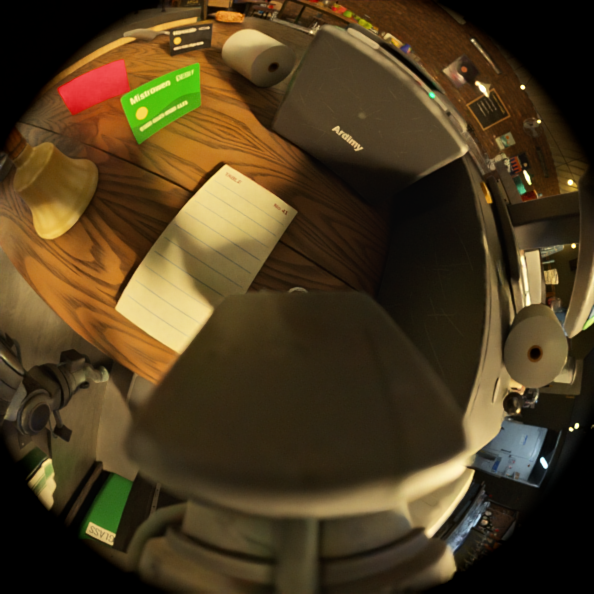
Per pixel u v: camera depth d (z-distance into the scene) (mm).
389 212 207
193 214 118
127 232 103
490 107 1119
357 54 55
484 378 73
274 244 140
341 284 167
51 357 235
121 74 59
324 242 164
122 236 102
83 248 87
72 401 334
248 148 145
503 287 114
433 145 91
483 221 97
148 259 105
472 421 67
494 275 93
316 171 171
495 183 151
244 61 112
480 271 85
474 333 76
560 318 1348
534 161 1184
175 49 97
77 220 83
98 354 515
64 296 78
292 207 148
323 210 168
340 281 167
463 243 104
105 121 84
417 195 176
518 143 1229
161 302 106
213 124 133
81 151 77
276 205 143
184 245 115
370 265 183
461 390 68
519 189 320
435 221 138
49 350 226
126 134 98
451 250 113
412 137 96
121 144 97
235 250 128
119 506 310
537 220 115
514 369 91
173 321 108
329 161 158
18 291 112
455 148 82
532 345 77
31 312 156
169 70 109
